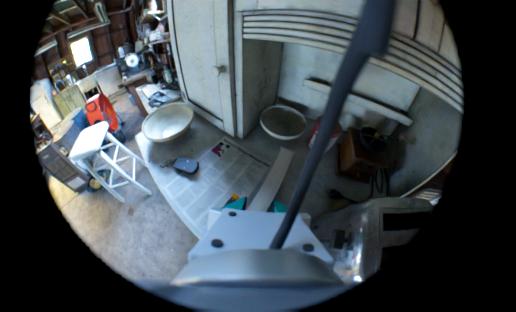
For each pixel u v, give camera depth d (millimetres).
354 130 320
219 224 51
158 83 1034
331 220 131
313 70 447
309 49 418
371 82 312
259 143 434
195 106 537
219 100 401
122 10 1939
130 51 2467
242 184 300
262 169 342
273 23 202
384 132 322
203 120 537
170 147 393
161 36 801
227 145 423
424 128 124
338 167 306
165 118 486
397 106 258
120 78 2363
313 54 418
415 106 185
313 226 167
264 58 376
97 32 1599
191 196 254
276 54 446
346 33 137
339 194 225
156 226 516
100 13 893
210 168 339
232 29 255
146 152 353
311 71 454
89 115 772
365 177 245
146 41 1241
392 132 294
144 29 1491
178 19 347
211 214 79
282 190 280
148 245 344
